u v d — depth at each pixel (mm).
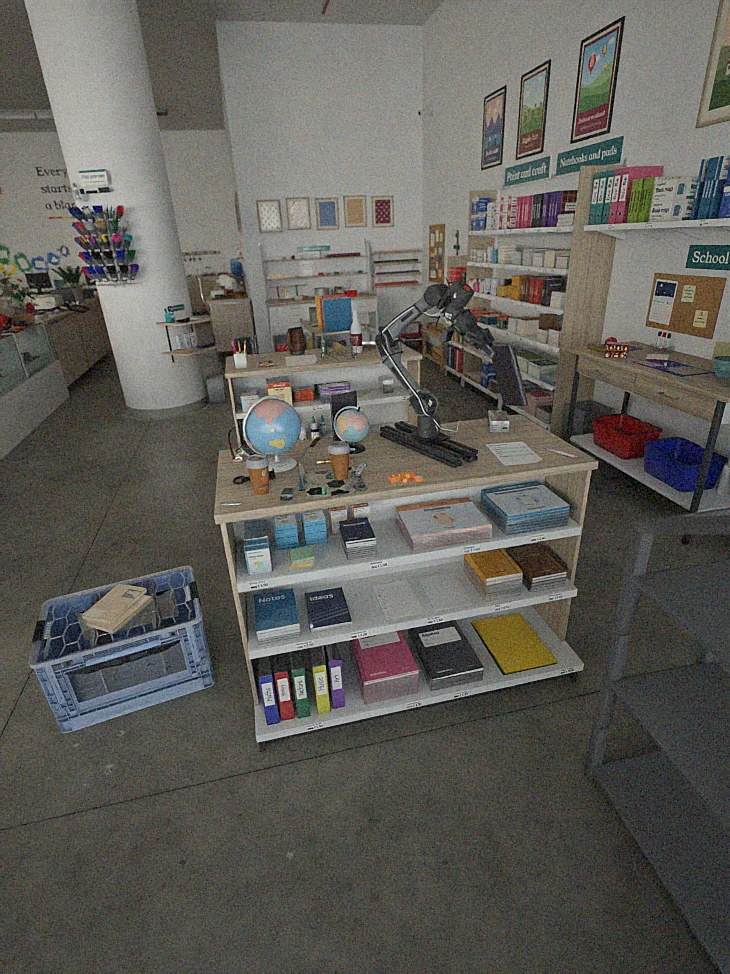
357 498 1675
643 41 3462
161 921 1453
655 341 3716
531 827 1636
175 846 1633
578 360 3763
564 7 4172
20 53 7206
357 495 1672
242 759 1897
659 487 3208
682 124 3258
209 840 1644
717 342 3054
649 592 1341
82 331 7726
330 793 1766
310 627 1849
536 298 4490
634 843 1580
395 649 2036
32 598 2839
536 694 2101
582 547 3046
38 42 4404
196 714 2088
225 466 1938
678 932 1378
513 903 1454
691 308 3369
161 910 1477
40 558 3206
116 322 5313
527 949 1360
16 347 5486
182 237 13461
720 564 1429
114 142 4639
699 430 3448
